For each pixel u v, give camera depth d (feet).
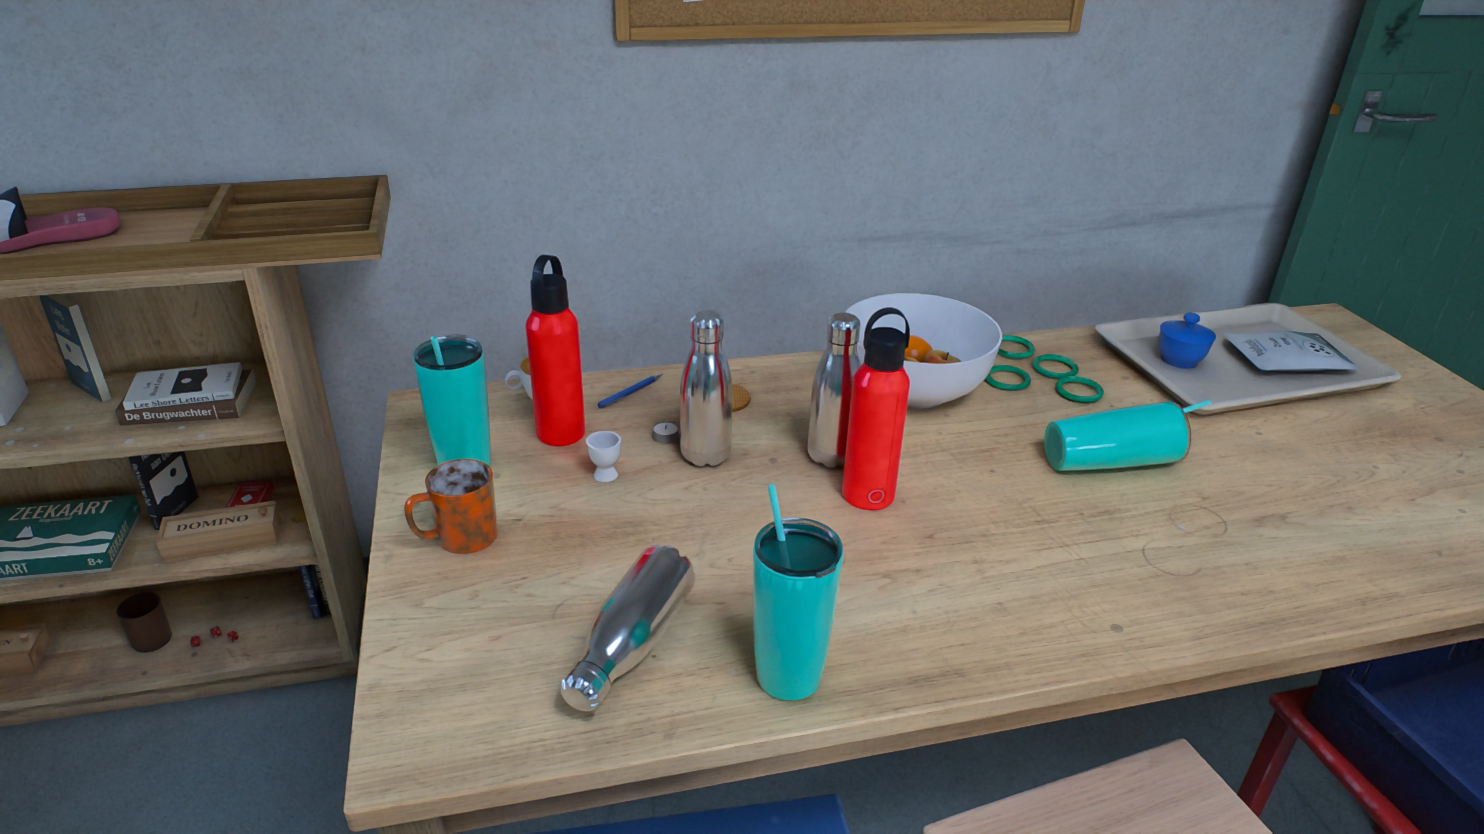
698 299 6.926
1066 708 3.873
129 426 5.666
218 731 6.328
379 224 5.316
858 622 3.825
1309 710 4.712
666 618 3.618
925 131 6.669
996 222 7.171
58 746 6.187
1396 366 5.730
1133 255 7.614
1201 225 7.618
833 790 6.088
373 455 6.959
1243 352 5.654
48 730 6.289
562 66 5.898
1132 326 5.907
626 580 3.654
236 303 6.139
